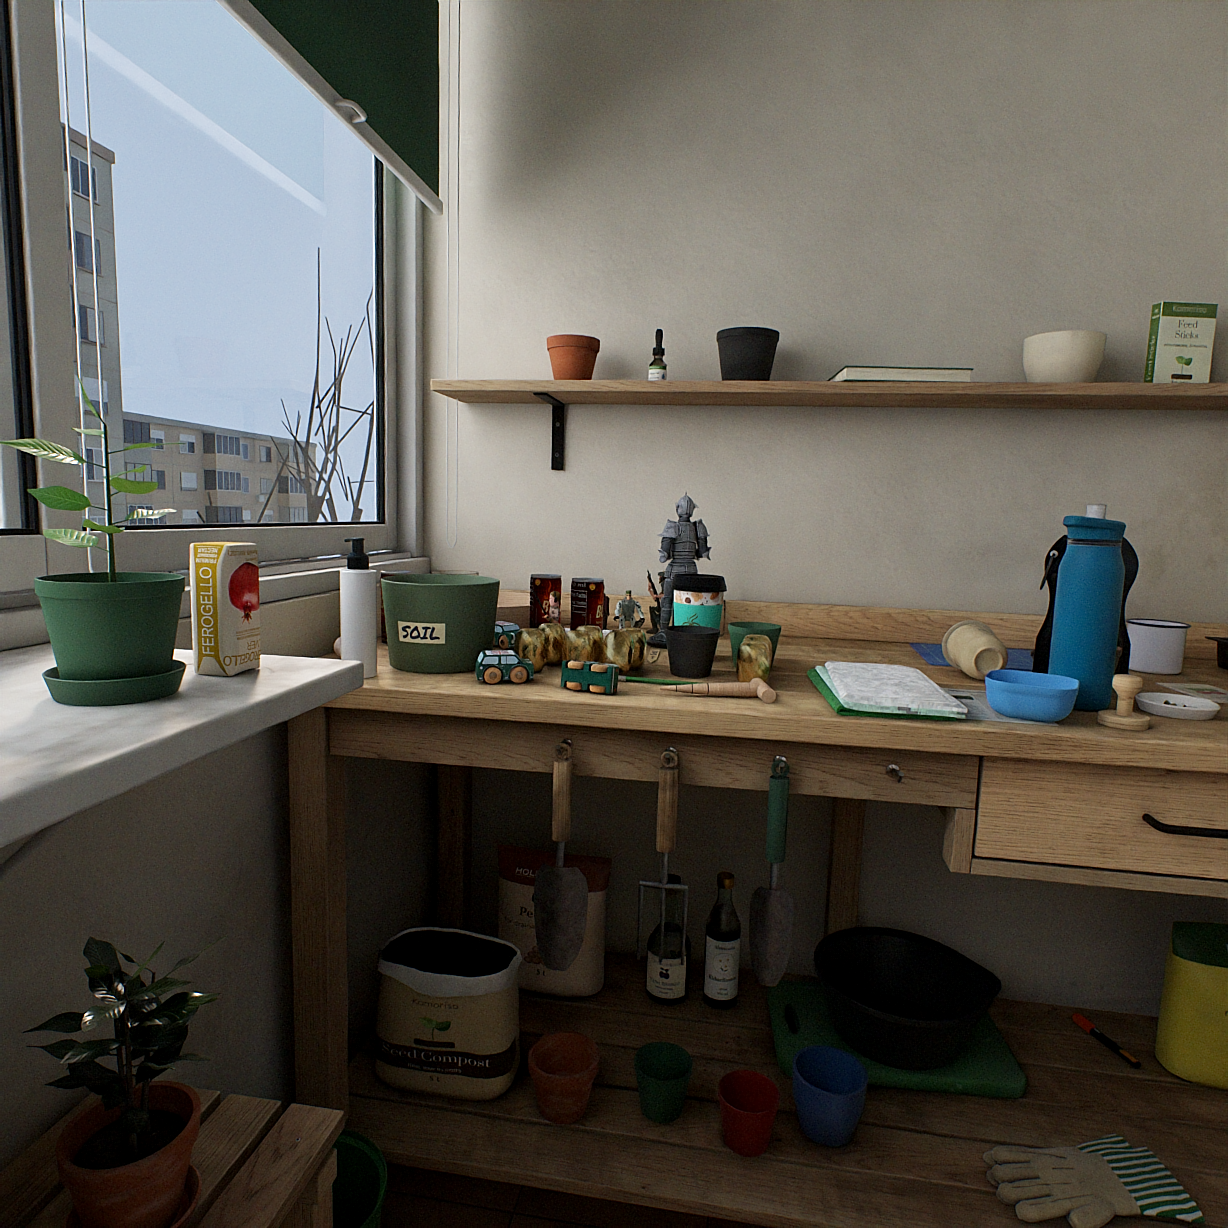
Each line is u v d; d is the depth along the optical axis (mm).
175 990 943
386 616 1134
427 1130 1186
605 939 1722
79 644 533
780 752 993
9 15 716
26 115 730
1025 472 1476
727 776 1007
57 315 773
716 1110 1243
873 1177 1126
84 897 802
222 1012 1034
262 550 1189
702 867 1668
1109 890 1541
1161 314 1312
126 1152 641
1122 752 886
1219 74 1353
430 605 1091
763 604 1561
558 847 1026
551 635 1182
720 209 1507
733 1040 1410
